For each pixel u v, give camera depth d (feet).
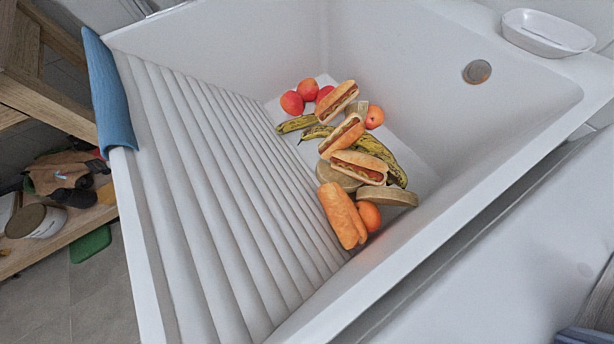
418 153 1.671
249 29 1.480
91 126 1.946
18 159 3.246
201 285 0.598
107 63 0.977
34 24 2.119
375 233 1.419
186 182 0.811
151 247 0.579
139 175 0.718
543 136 0.631
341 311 0.461
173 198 0.737
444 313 0.522
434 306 0.530
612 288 0.514
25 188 2.917
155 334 0.467
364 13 1.356
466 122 1.164
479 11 0.956
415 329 0.512
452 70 1.068
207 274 0.622
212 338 0.523
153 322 0.479
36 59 1.859
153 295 0.508
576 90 0.722
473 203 0.550
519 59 0.817
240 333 0.567
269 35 1.598
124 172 0.685
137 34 1.160
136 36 1.164
